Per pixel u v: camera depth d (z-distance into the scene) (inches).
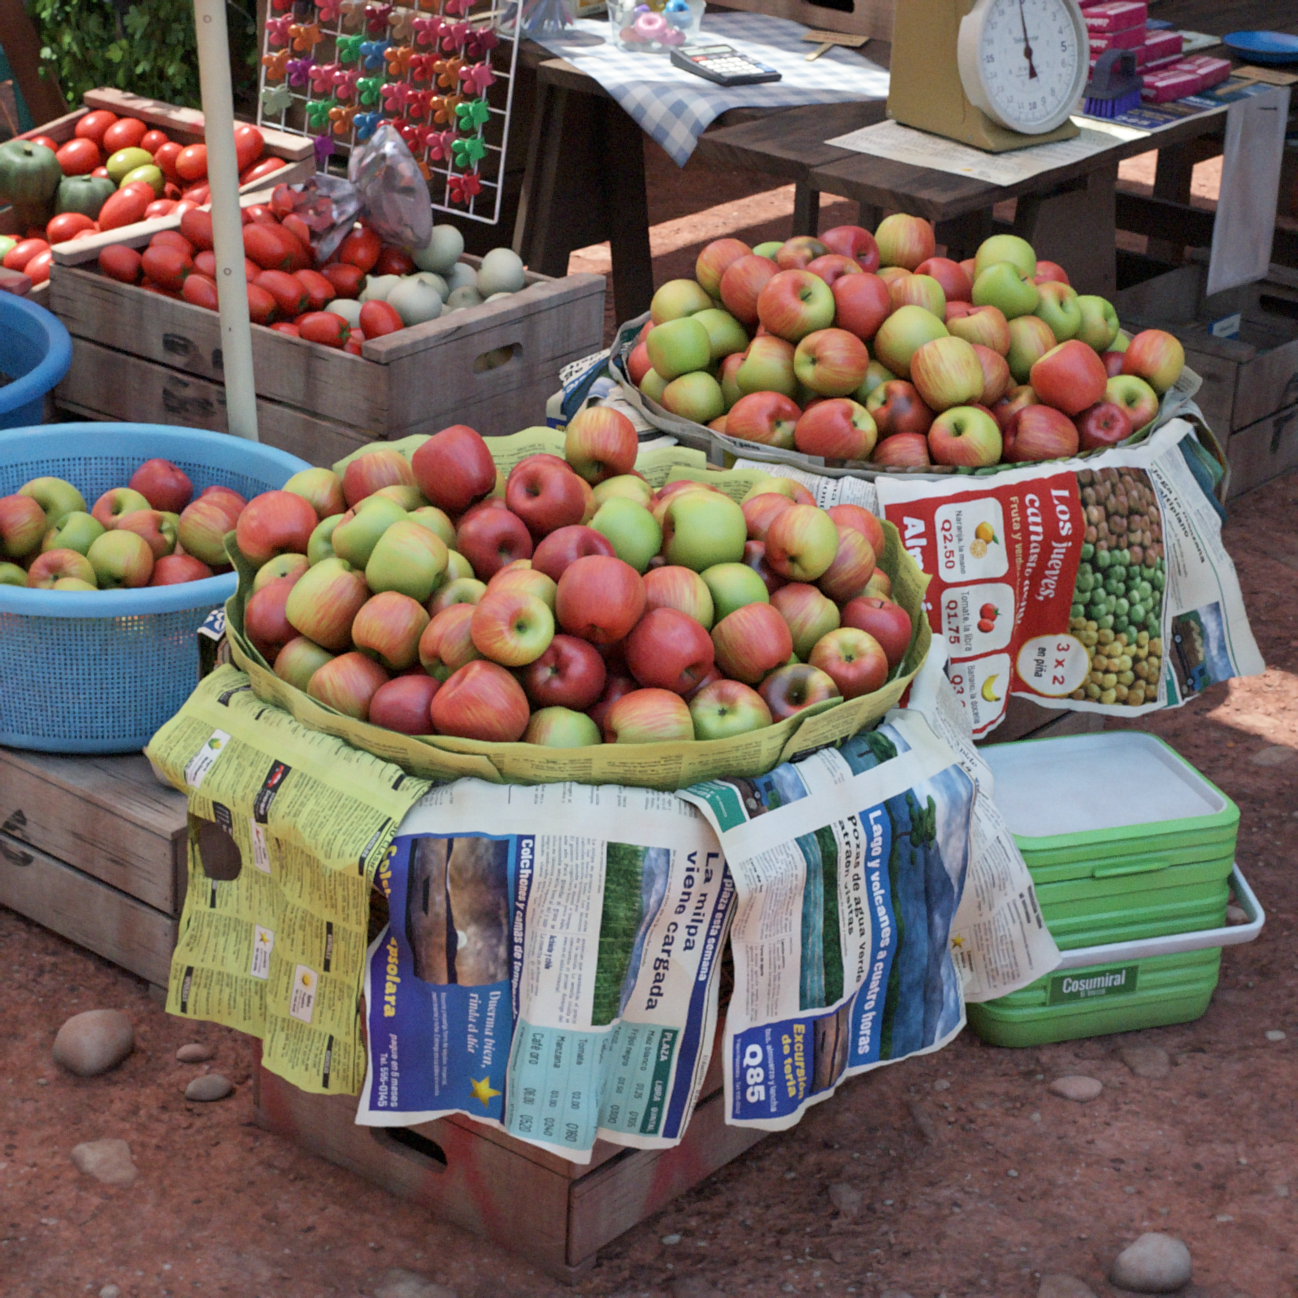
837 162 163.15
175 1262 120.11
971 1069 135.40
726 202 256.43
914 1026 118.22
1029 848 132.39
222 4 145.17
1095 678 140.66
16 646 135.94
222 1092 130.57
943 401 137.37
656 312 146.59
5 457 150.92
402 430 162.70
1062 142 168.73
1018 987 121.72
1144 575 139.47
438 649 112.50
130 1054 133.02
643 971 111.50
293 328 166.46
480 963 110.51
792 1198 125.82
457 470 121.34
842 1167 127.98
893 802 114.89
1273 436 200.26
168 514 149.56
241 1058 133.61
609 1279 120.23
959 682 137.69
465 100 191.80
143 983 138.61
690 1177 124.19
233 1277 119.30
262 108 197.89
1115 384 144.39
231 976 116.90
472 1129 120.55
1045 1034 136.63
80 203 187.54
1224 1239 124.56
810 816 112.43
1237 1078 135.60
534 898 109.45
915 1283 120.95
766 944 112.20
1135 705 141.01
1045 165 164.32
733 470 132.51
